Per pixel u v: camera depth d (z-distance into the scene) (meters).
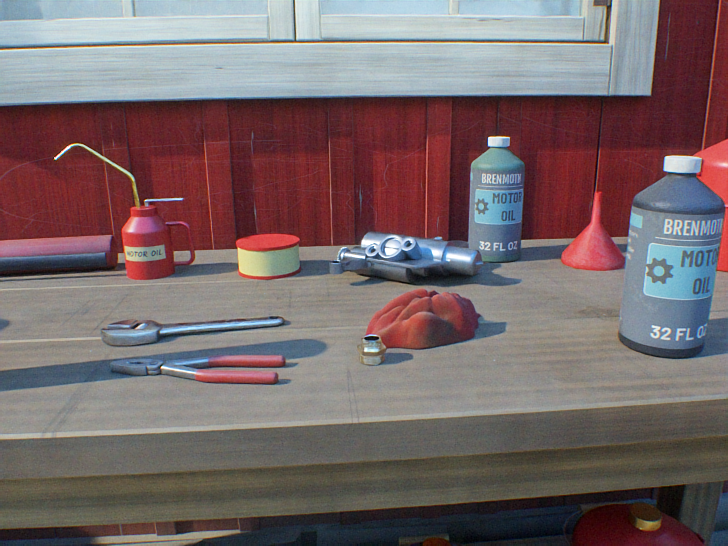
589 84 1.130
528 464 0.590
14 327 0.721
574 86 1.128
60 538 1.335
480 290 0.843
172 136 1.114
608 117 1.177
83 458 0.490
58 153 1.103
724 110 1.186
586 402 0.524
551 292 0.830
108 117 1.087
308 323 0.725
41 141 1.095
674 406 0.528
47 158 1.104
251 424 0.498
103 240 0.959
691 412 0.531
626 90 1.139
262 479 0.568
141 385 0.567
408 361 0.615
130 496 0.561
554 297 0.809
